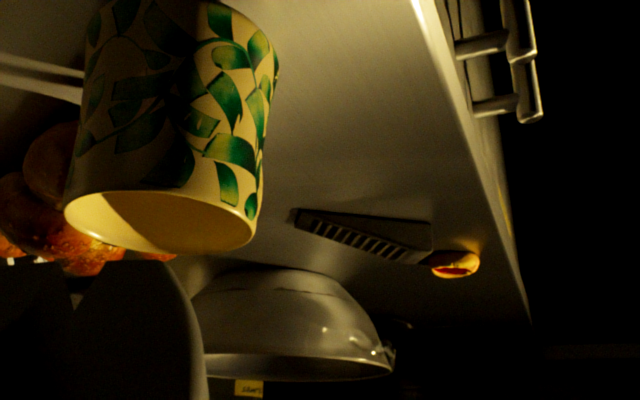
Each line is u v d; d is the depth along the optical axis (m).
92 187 0.211
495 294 0.759
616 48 1.650
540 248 2.089
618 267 1.959
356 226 0.493
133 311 0.105
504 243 0.574
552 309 1.994
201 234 0.283
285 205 0.483
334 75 0.307
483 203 0.468
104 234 0.264
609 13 1.516
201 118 0.225
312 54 0.290
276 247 0.592
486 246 0.572
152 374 0.088
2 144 0.391
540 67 1.742
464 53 0.446
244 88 0.244
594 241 2.023
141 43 0.230
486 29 1.019
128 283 0.116
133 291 0.112
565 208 2.108
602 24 1.556
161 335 0.098
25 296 0.110
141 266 0.123
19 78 0.317
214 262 0.650
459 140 0.370
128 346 0.094
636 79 1.788
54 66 0.305
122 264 0.124
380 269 0.660
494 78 1.054
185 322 0.103
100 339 0.096
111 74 0.230
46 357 0.114
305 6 0.258
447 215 0.495
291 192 0.456
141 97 0.222
